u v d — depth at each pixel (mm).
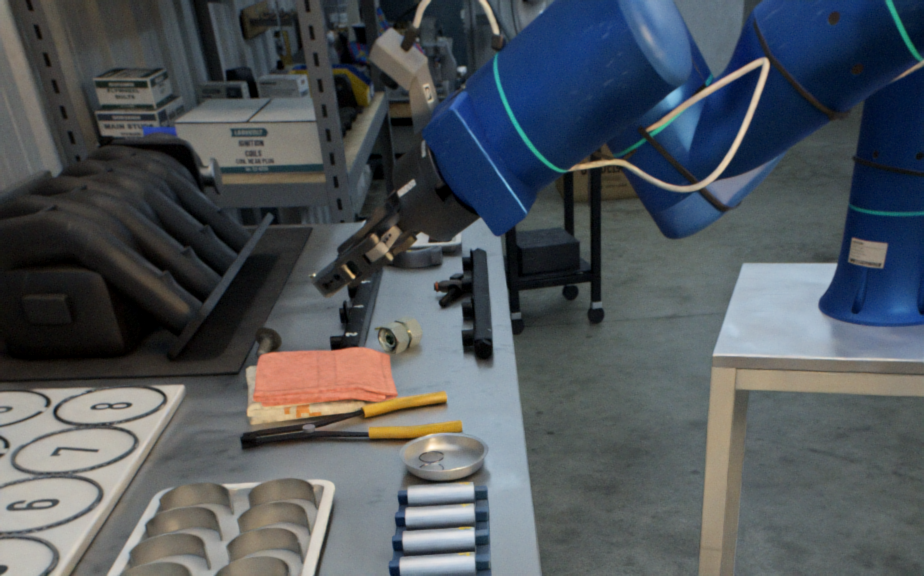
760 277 1391
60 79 1781
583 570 2509
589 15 723
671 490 2862
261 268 1540
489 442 990
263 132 1907
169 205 1346
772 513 2722
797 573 2459
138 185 1329
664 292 4475
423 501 843
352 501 892
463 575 744
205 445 1004
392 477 930
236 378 1160
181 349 1187
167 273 1179
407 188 842
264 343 1211
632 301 4387
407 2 6832
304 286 1470
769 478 2900
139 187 1329
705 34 9122
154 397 1083
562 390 3548
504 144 783
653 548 2588
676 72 740
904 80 1087
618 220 5631
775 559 2519
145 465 968
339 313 1305
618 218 5669
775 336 1188
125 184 1325
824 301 1254
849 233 1201
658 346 3891
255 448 995
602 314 4138
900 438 3086
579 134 772
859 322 1205
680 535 2640
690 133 841
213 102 2104
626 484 2906
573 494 2865
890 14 746
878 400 3341
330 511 877
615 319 4191
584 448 3128
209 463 968
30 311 1158
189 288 1282
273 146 1920
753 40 794
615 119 766
